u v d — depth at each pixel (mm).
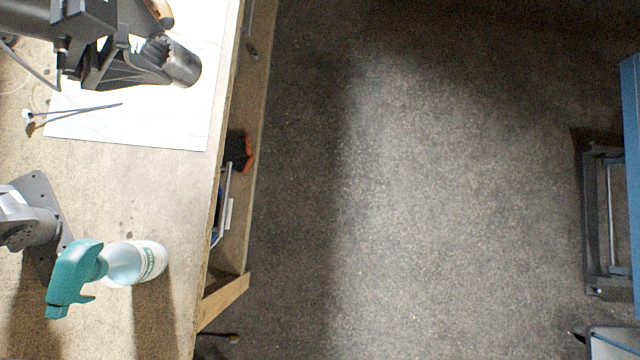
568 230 1590
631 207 925
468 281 1529
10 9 265
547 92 1700
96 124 672
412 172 1598
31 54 690
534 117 1674
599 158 1626
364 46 1691
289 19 1694
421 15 1735
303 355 1444
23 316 611
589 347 1404
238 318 1455
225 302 1037
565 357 1496
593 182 1599
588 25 1774
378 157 1601
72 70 329
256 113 1376
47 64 689
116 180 658
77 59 313
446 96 1669
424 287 1515
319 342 1455
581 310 1533
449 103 1664
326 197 1558
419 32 1718
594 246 1549
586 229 1560
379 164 1596
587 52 1748
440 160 1614
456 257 1543
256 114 1376
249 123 1368
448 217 1572
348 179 1577
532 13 1769
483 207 1588
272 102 1619
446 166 1611
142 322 619
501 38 1736
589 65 1736
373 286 1504
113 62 335
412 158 1609
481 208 1586
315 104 1629
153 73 364
